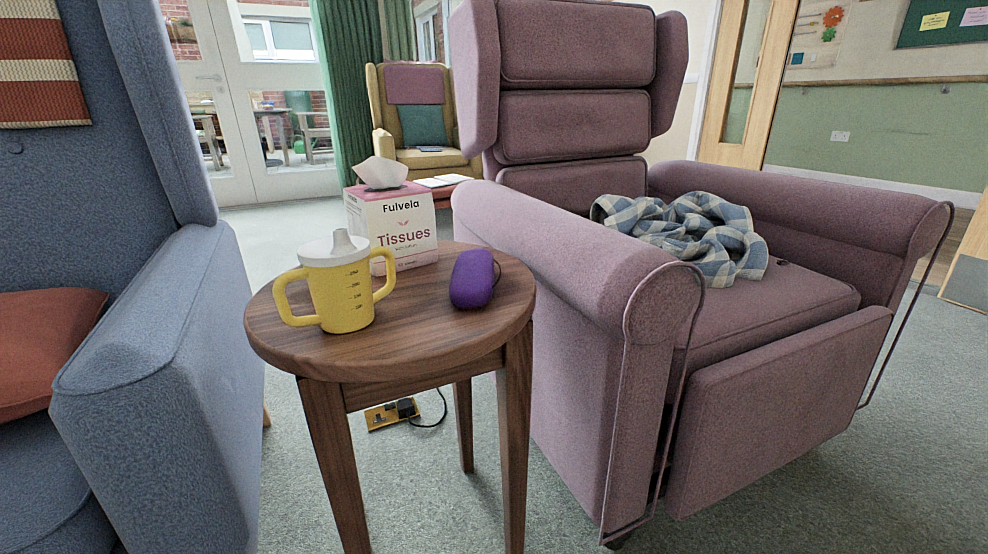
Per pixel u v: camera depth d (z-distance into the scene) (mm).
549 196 1146
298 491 970
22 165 684
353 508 565
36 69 664
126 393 385
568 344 677
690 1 2718
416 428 1148
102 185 740
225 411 535
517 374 602
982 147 3027
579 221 671
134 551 441
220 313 619
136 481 410
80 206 729
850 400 840
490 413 1198
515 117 1063
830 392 780
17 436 500
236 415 586
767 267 890
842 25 3629
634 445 639
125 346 407
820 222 897
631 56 1138
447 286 621
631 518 717
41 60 665
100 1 601
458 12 991
